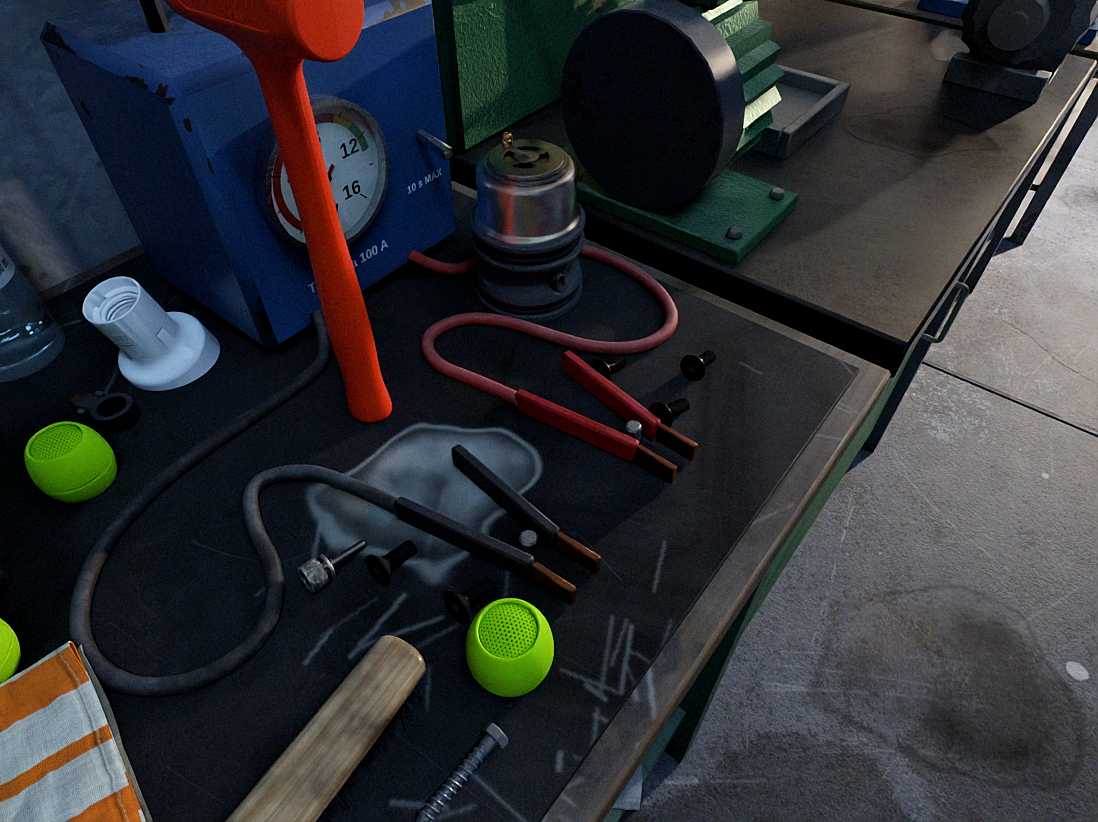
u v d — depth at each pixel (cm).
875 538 146.7
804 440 48.7
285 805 29.7
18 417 50.3
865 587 139.1
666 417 48.5
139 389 52.2
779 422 49.9
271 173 44.3
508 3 71.9
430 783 34.1
